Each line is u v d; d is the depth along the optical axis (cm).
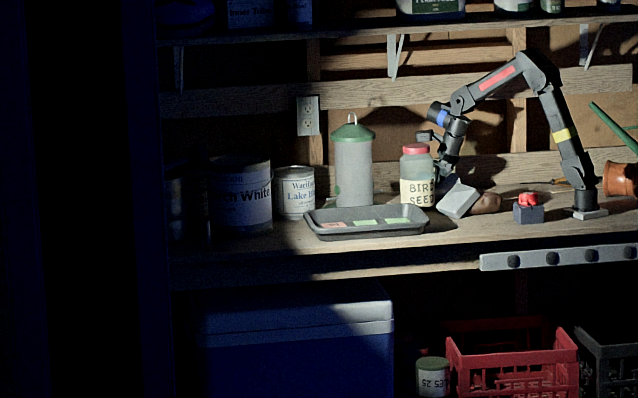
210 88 475.0
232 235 445.5
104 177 296.1
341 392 459.5
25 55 271.6
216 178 443.6
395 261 446.0
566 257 450.1
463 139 474.4
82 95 282.2
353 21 472.3
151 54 274.1
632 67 493.1
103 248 290.3
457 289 511.8
